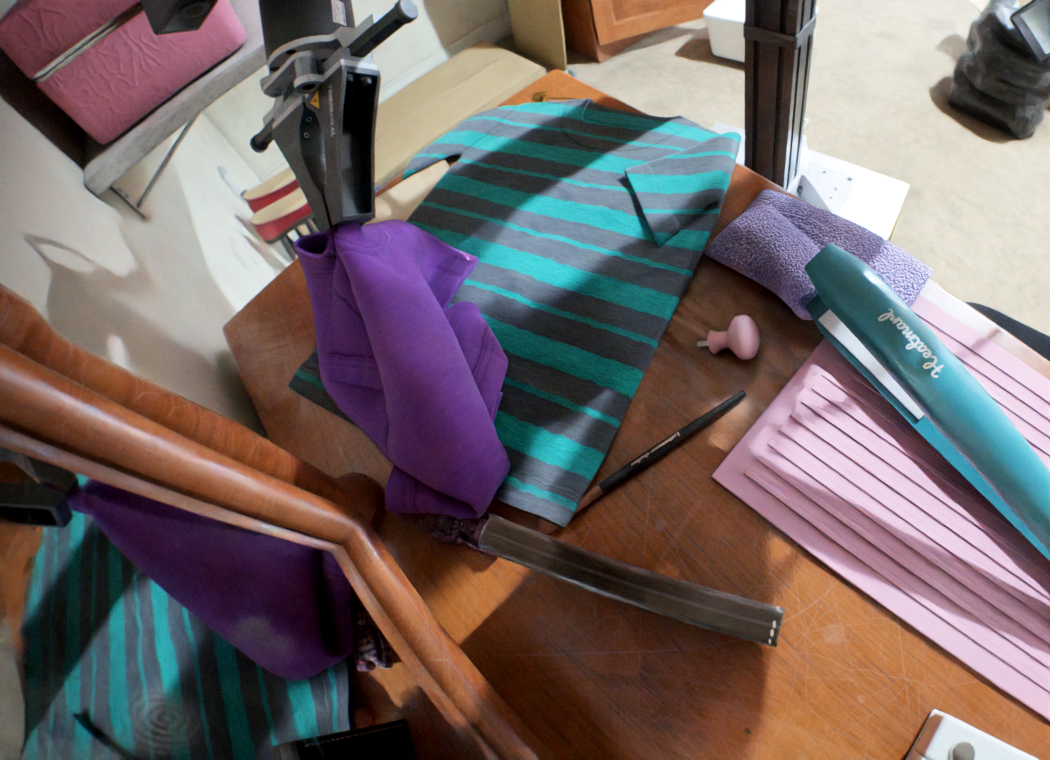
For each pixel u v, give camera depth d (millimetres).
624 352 356
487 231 406
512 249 397
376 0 1456
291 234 1324
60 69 246
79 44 248
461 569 291
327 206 247
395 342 265
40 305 181
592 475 314
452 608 279
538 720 251
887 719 252
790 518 306
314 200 247
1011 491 262
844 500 310
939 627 273
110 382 134
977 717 249
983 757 220
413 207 430
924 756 225
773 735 250
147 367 258
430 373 273
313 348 366
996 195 1480
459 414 278
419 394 268
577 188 431
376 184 1425
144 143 323
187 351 328
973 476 304
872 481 316
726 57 1784
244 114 1312
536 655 269
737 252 373
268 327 376
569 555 209
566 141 462
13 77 248
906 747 244
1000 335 368
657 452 320
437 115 1567
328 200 243
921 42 1904
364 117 248
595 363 353
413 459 275
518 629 275
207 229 583
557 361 353
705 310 378
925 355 272
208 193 707
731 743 248
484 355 338
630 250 398
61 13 226
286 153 245
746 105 608
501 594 285
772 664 269
